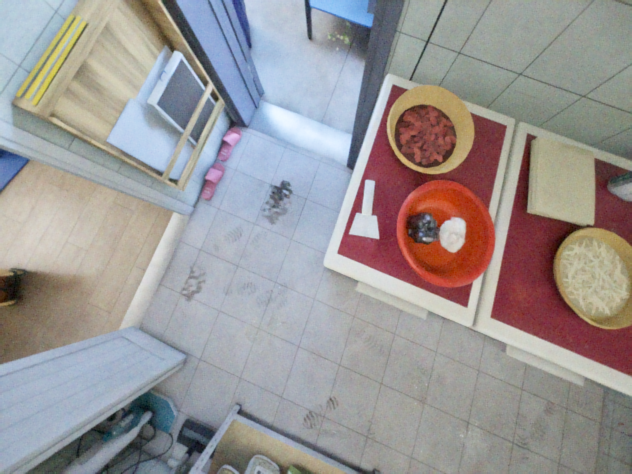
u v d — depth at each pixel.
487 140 0.692
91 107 0.859
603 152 0.690
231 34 1.258
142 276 1.534
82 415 0.839
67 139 0.824
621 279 0.611
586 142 0.791
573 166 0.649
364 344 1.472
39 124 0.744
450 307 0.606
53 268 1.537
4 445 0.674
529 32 0.580
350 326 1.490
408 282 0.615
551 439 1.387
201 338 1.469
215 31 1.146
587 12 0.510
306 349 1.463
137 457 1.311
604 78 0.607
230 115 1.668
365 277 0.617
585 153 0.657
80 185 1.641
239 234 1.590
